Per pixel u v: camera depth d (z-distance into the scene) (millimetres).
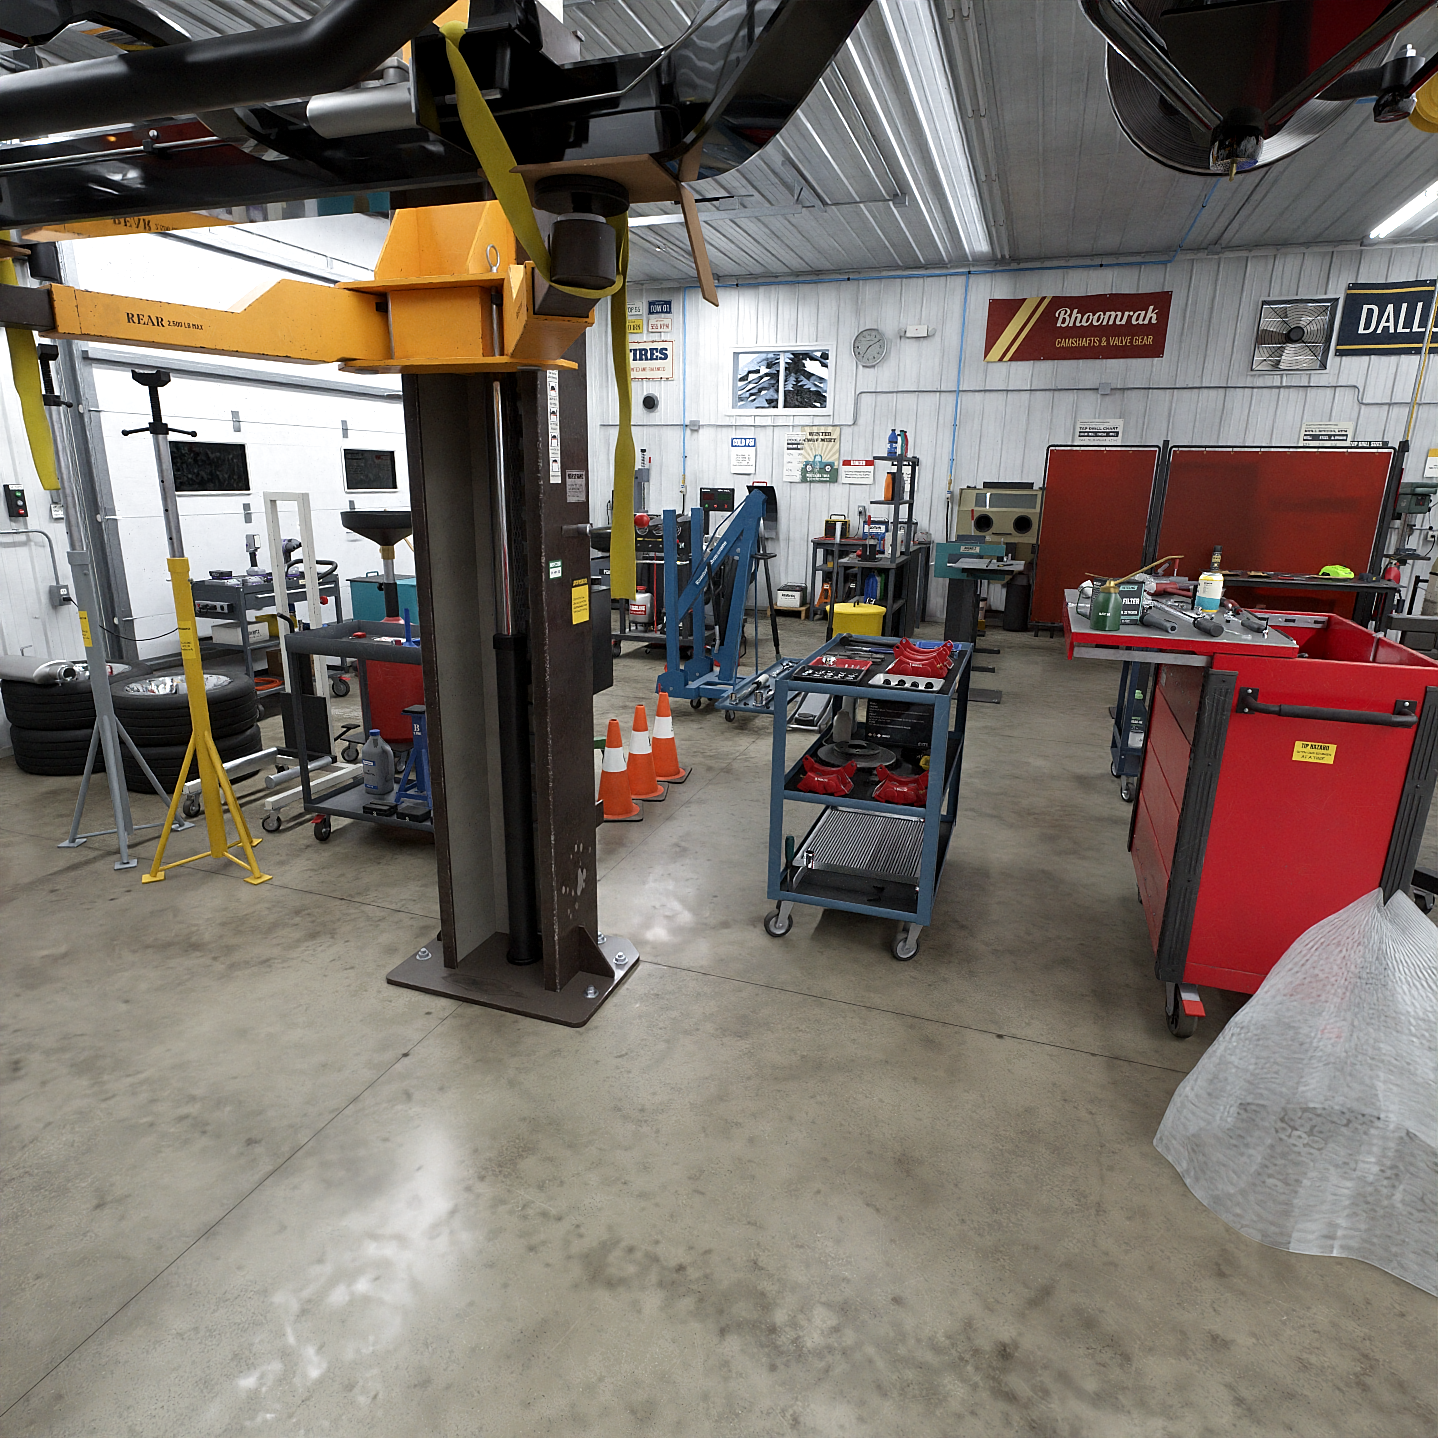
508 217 1191
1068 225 7654
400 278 2147
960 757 3707
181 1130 2184
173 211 1404
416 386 2398
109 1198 1978
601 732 5598
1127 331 8838
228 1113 2244
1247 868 2420
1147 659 2408
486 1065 2443
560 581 2493
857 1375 1617
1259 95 925
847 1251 1876
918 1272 1829
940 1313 1740
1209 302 8585
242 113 1138
